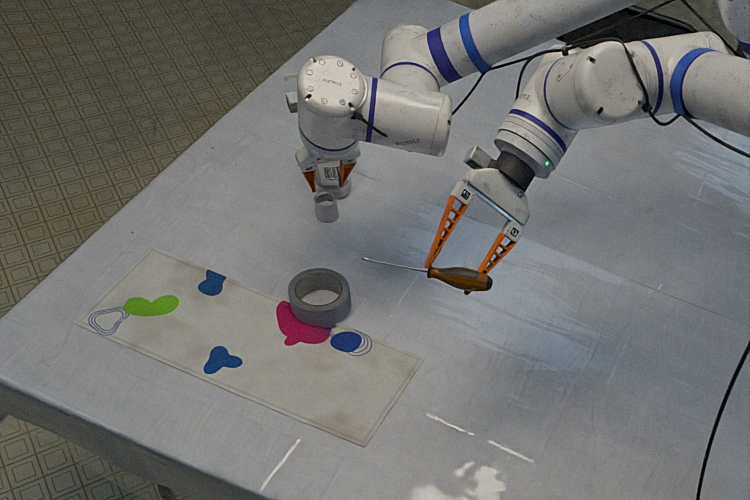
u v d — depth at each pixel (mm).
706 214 1804
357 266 1538
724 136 1981
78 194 2464
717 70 951
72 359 1317
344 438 1320
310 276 1451
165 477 1342
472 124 1839
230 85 2874
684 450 1427
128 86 2783
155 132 2675
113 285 1413
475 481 1319
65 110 2663
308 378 1374
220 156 1643
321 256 1537
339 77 1142
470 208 1682
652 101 1034
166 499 1785
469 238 1633
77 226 2392
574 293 1598
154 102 2758
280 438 1303
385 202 1649
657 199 1804
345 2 3290
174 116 2734
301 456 1291
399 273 1547
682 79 999
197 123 2733
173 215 1531
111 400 1288
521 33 1222
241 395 1333
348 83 1146
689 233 1758
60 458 1970
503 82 1949
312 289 1480
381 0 2062
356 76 1152
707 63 971
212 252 1496
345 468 1292
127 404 1289
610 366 1507
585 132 1895
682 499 1368
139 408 1289
